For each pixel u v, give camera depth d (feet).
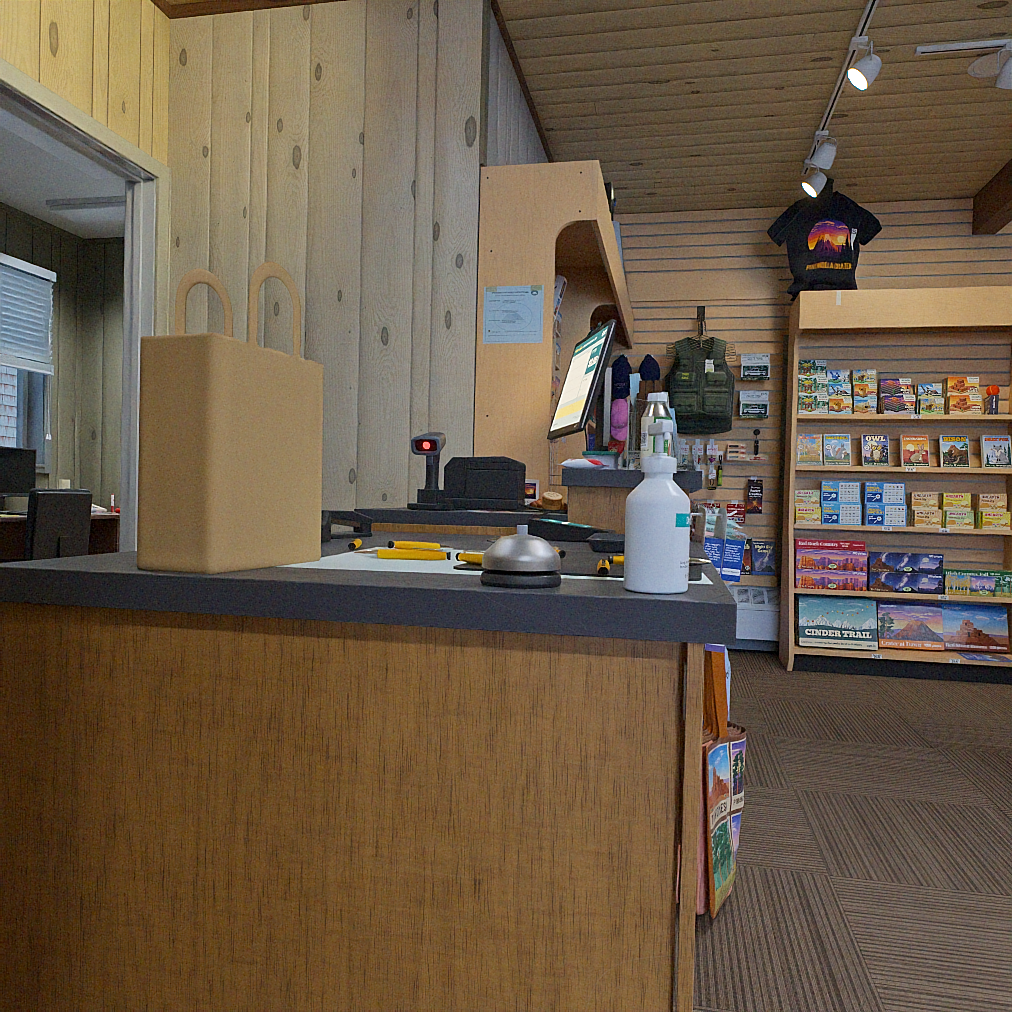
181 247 9.972
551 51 10.735
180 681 2.744
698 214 16.443
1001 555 14.591
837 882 6.344
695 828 2.351
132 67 9.316
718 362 15.241
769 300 16.184
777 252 16.142
